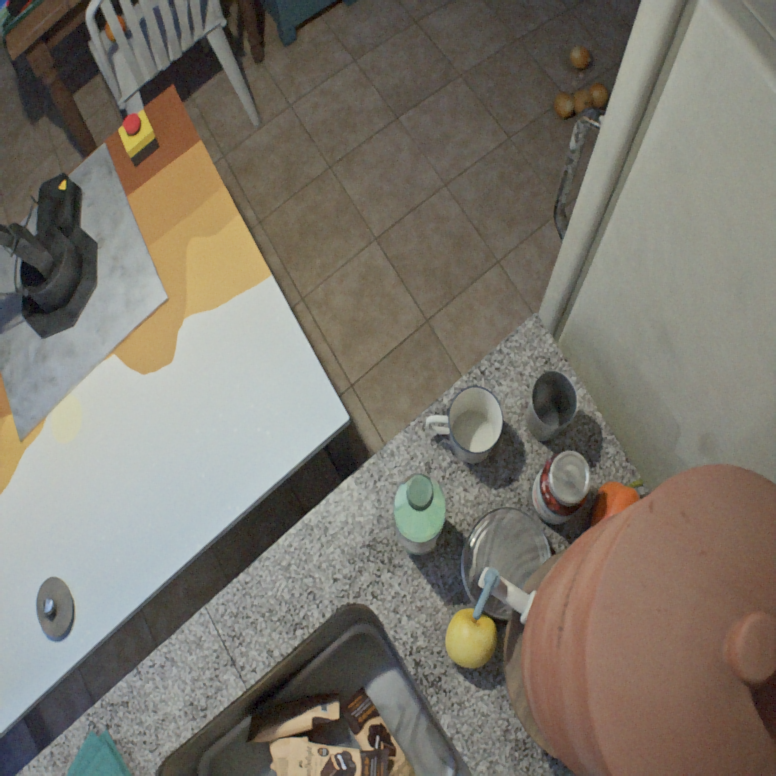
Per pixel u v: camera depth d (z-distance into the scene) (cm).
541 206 214.4
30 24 140.2
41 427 110.3
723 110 55.2
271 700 109.2
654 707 42.2
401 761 105.0
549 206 214.6
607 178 79.8
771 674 38.5
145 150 123.2
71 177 123.1
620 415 109.8
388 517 99.7
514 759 91.2
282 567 97.3
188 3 183.4
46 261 105.3
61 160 217.1
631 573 45.2
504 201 214.4
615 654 43.7
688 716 41.5
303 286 204.9
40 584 103.0
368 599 96.6
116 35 149.5
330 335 201.0
